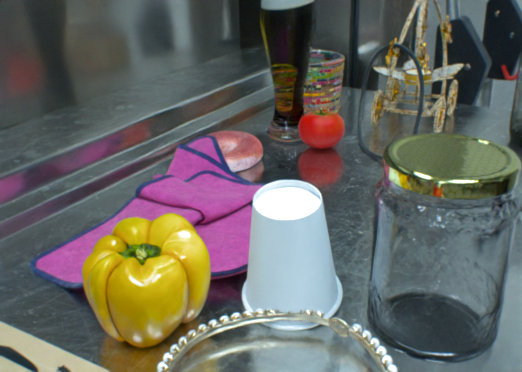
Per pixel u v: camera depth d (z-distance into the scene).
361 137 0.786
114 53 0.840
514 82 1.610
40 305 0.481
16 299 0.489
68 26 0.766
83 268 0.422
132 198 0.626
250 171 0.712
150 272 0.400
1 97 0.710
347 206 0.624
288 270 0.423
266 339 0.436
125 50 0.856
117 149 0.720
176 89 0.857
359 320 0.454
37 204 0.606
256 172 0.709
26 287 0.504
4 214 0.587
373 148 0.769
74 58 0.785
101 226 0.591
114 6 0.822
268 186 0.441
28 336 0.443
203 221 0.585
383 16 1.037
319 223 0.418
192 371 0.408
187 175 0.688
